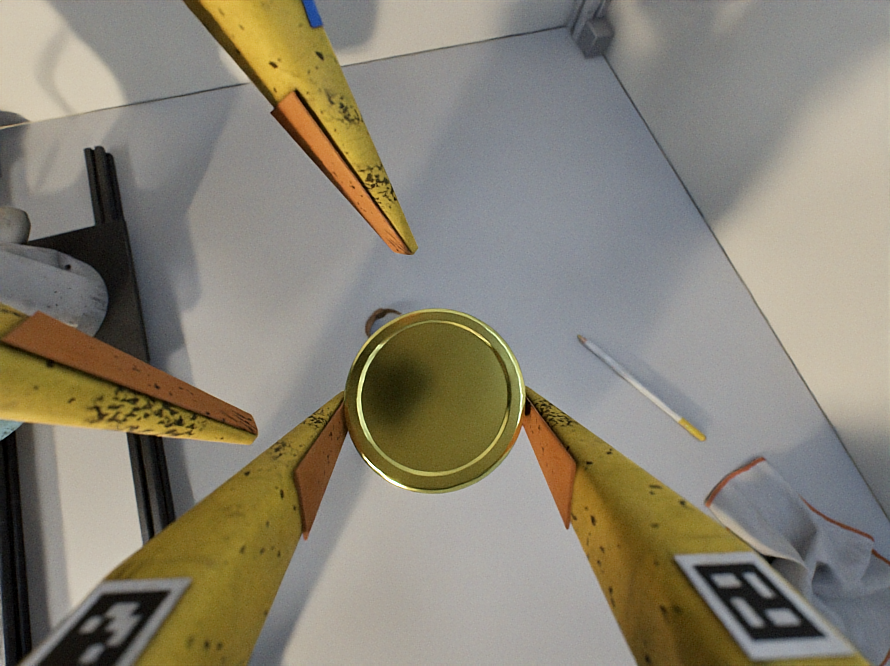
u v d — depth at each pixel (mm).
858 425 405
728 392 429
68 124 437
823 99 345
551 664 333
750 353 447
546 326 428
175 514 335
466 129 499
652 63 498
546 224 469
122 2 362
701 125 462
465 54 539
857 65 317
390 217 110
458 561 349
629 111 542
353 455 366
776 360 448
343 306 409
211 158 444
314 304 406
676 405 418
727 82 418
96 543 323
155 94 454
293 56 78
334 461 118
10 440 332
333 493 354
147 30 390
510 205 472
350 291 415
